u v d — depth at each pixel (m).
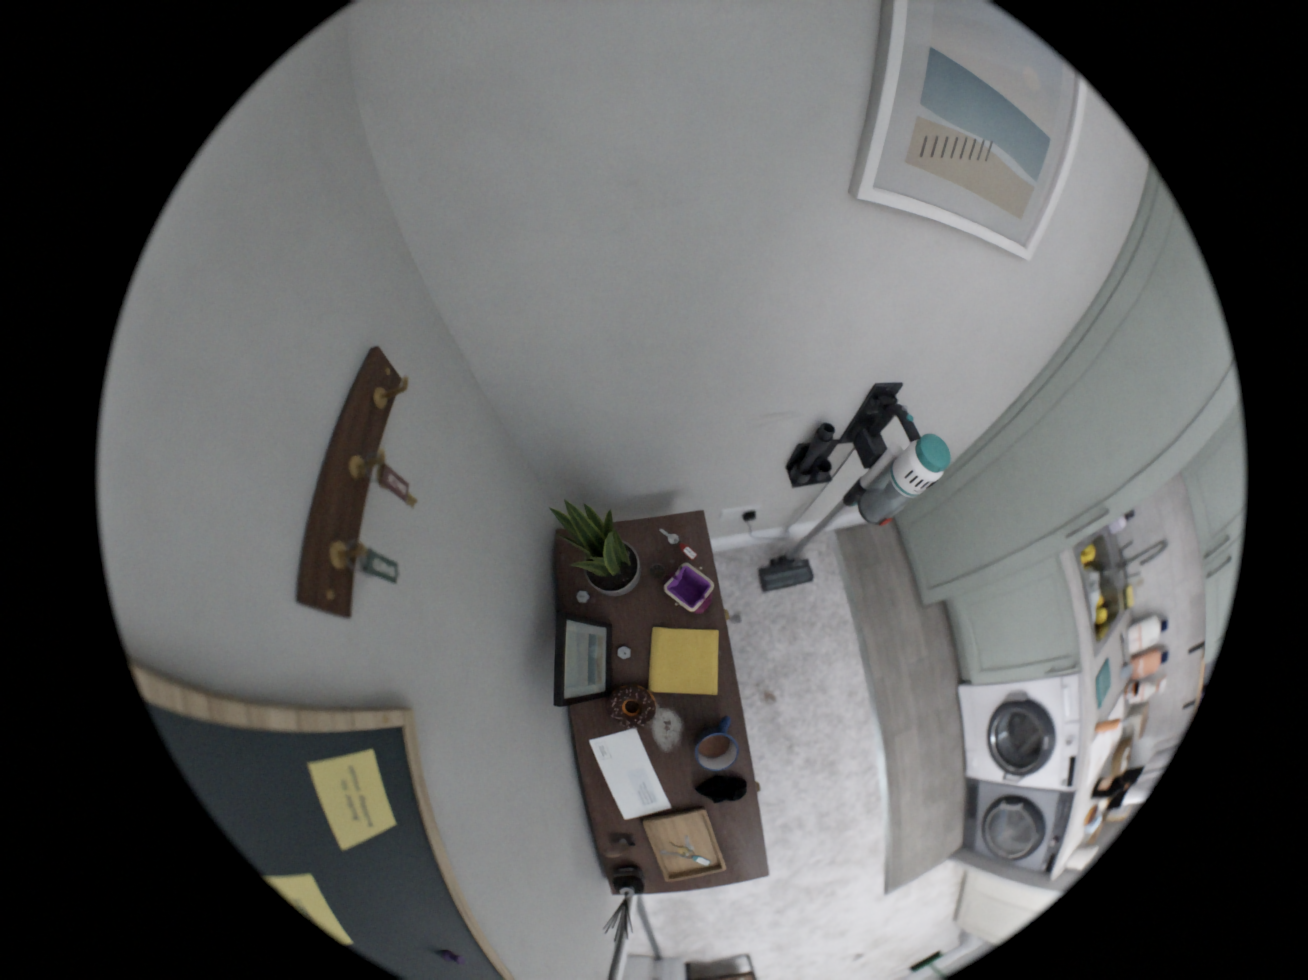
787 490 1.176
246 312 0.097
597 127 0.245
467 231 0.319
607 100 0.217
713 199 0.345
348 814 0.088
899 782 1.043
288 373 0.155
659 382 0.634
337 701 0.151
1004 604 1.013
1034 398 0.756
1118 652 0.443
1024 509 0.860
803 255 0.426
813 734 1.234
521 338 0.490
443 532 0.393
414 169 0.220
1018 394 0.818
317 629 0.159
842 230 0.386
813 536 1.226
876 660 1.377
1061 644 0.656
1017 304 0.480
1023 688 0.801
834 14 0.097
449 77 0.136
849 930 0.512
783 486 1.140
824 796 1.070
